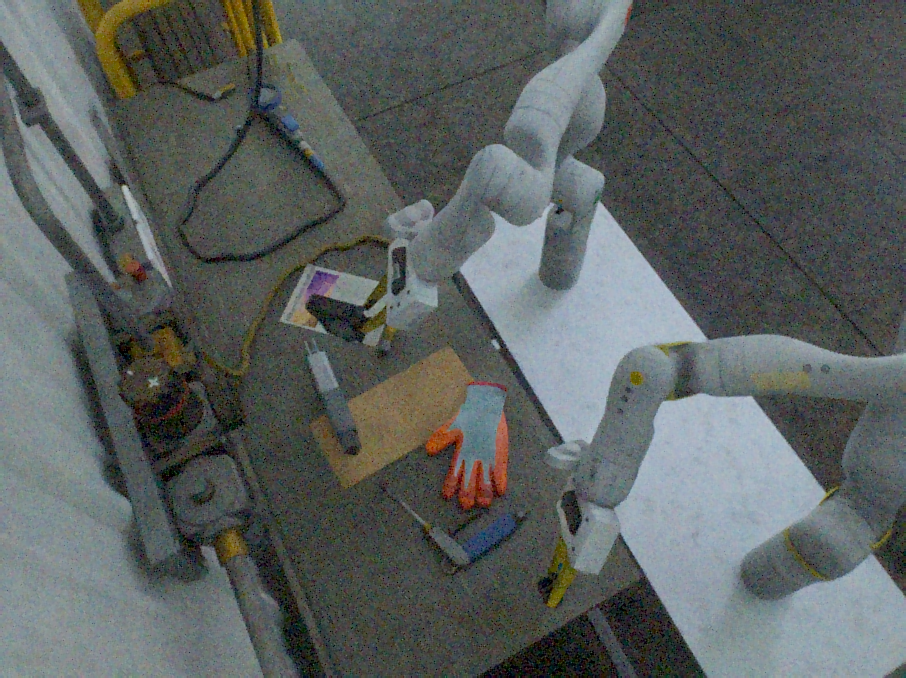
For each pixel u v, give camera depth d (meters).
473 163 0.813
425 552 1.181
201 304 1.440
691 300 2.456
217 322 1.417
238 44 2.867
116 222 1.109
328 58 3.134
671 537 1.278
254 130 1.687
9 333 0.579
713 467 1.342
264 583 1.188
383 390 1.330
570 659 1.891
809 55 3.087
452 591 1.149
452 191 2.727
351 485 1.239
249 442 1.286
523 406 1.312
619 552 1.175
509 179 0.803
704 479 1.331
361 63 3.112
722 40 3.146
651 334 1.492
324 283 1.459
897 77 3.008
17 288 0.643
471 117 2.928
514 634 1.114
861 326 2.390
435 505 1.221
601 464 0.884
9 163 0.521
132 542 0.644
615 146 2.830
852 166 2.755
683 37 3.160
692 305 2.446
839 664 1.165
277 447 1.280
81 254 0.575
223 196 1.585
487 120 2.917
